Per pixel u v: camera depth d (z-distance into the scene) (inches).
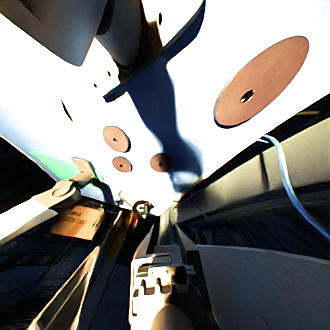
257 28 4.21
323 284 3.29
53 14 1.98
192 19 4.02
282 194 6.55
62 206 10.46
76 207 24.10
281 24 4.16
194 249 4.62
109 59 4.98
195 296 3.55
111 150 10.13
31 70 6.69
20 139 11.76
